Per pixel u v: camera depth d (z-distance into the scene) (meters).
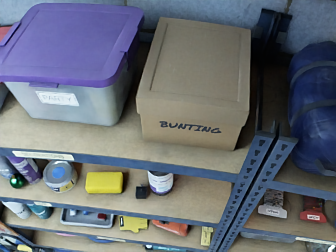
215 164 0.736
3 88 0.705
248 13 0.712
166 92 0.587
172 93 0.585
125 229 1.377
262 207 1.104
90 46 0.562
